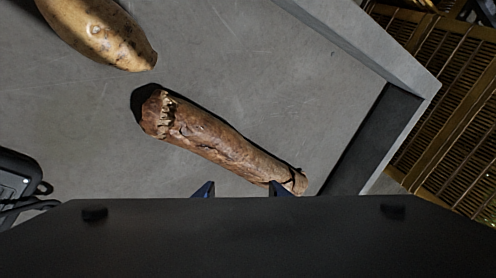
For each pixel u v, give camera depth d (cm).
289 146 47.8
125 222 6.5
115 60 23.8
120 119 31.6
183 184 41.3
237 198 8.4
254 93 38.4
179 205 7.8
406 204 7.7
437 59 104.1
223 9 30.4
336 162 57.5
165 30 28.7
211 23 30.6
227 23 31.4
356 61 44.3
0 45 23.1
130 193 37.7
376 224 6.2
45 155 29.8
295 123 45.5
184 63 31.6
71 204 7.9
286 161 49.6
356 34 31.9
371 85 49.3
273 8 33.0
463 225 6.1
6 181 26.7
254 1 31.5
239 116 39.4
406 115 48.8
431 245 5.1
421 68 41.5
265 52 35.7
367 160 53.6
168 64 30.8
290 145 47.8
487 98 88.1
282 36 35.6
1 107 25.5
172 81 32.1
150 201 8.2
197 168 40.9
